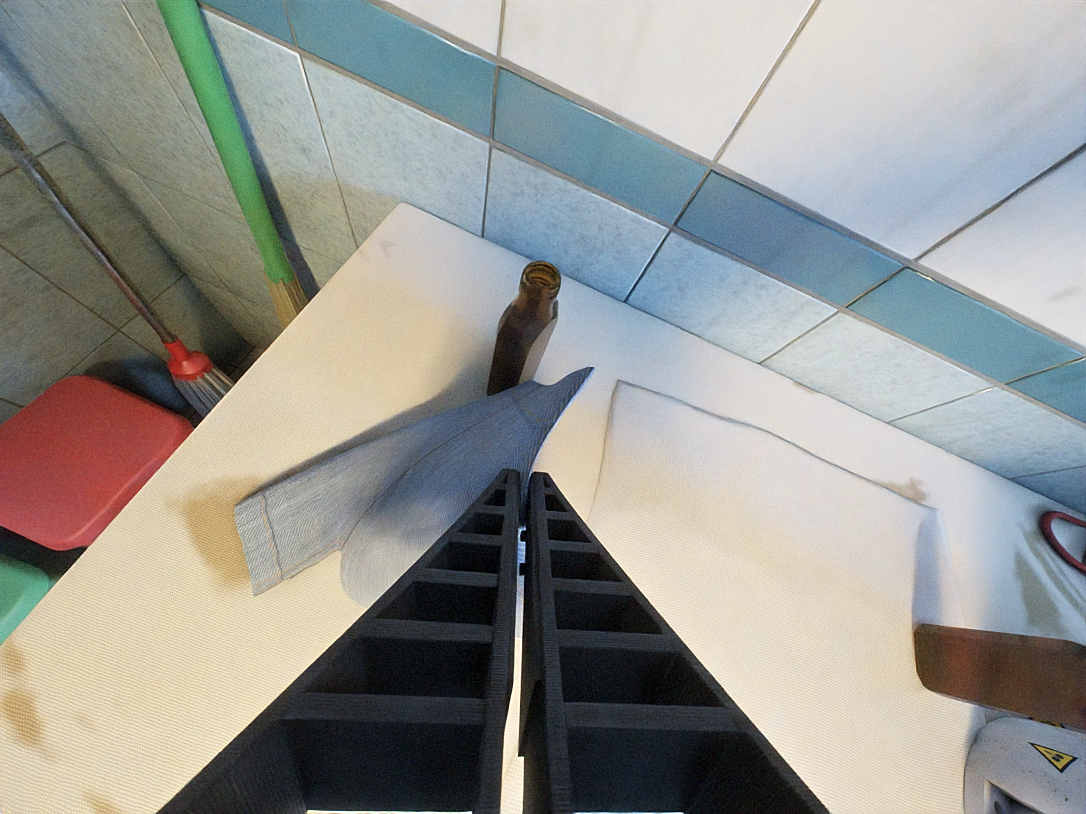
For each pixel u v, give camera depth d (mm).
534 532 76
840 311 390
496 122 345
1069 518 488
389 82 347
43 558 647
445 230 448
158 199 638
